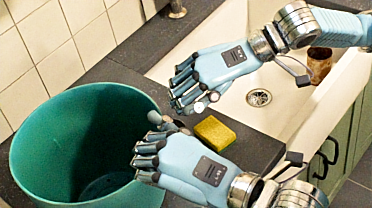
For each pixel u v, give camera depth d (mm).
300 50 1726
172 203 1113
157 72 1485
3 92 1257
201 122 1225
